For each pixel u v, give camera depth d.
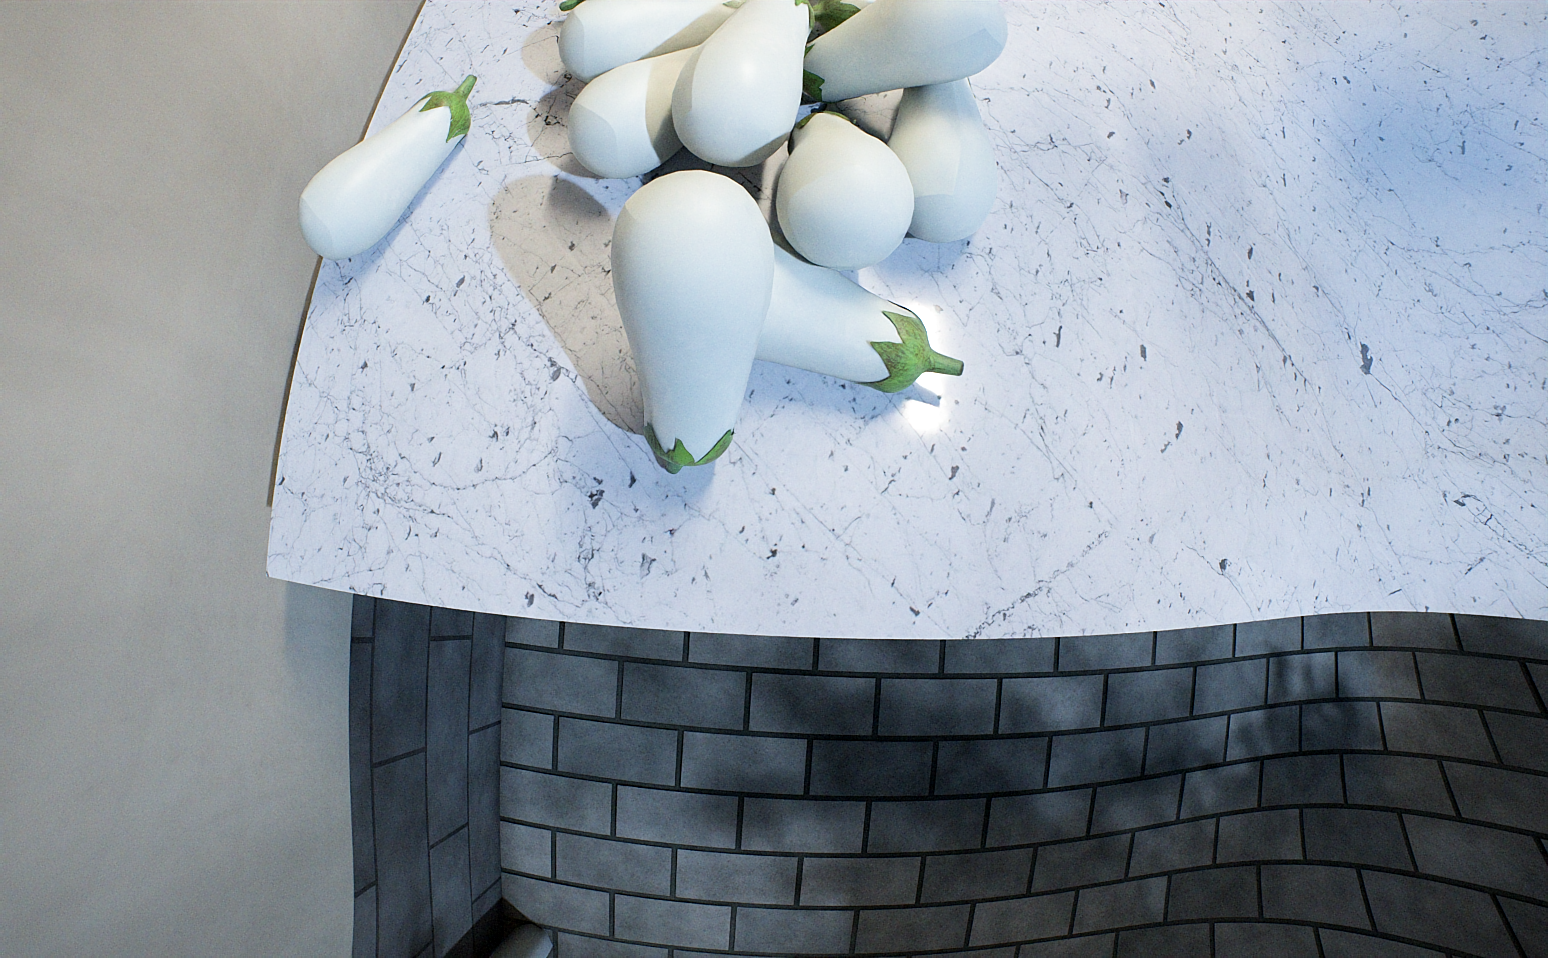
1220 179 0.473
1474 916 0.972
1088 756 1.061
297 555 0.407
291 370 0.526
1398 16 0.524
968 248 0.452
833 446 0.422
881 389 0.403
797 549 0.408
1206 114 0.490
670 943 0.993
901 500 0.414
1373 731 1.041
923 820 1.045
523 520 0.413
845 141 0.338
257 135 0.419
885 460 0.420
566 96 0.486
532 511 0.414
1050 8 0.514
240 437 0.456
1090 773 1.052
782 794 1.063
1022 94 0.486
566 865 1.027
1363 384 0.431
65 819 0.313
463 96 0.455
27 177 0.280
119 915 0.343
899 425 0.425
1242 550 0.403
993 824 1.038
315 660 0.565
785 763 1.073
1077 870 1.008
